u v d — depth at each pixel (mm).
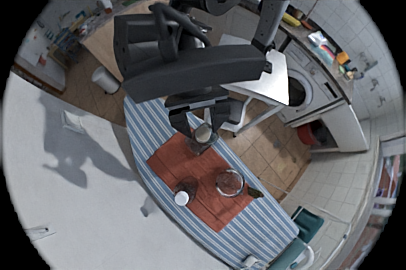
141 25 67
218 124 221
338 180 625
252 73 91
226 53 81
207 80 91
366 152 456
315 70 583
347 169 594
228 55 80
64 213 89
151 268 142
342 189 529
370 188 268
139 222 238
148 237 218
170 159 382
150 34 80
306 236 376
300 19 607
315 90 697
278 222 341
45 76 845
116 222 180
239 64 81
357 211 281
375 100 389
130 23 60
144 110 418
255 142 1286
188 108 174
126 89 77
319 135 1140
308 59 583
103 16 579
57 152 142
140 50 84
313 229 379
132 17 65
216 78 90
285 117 1224
